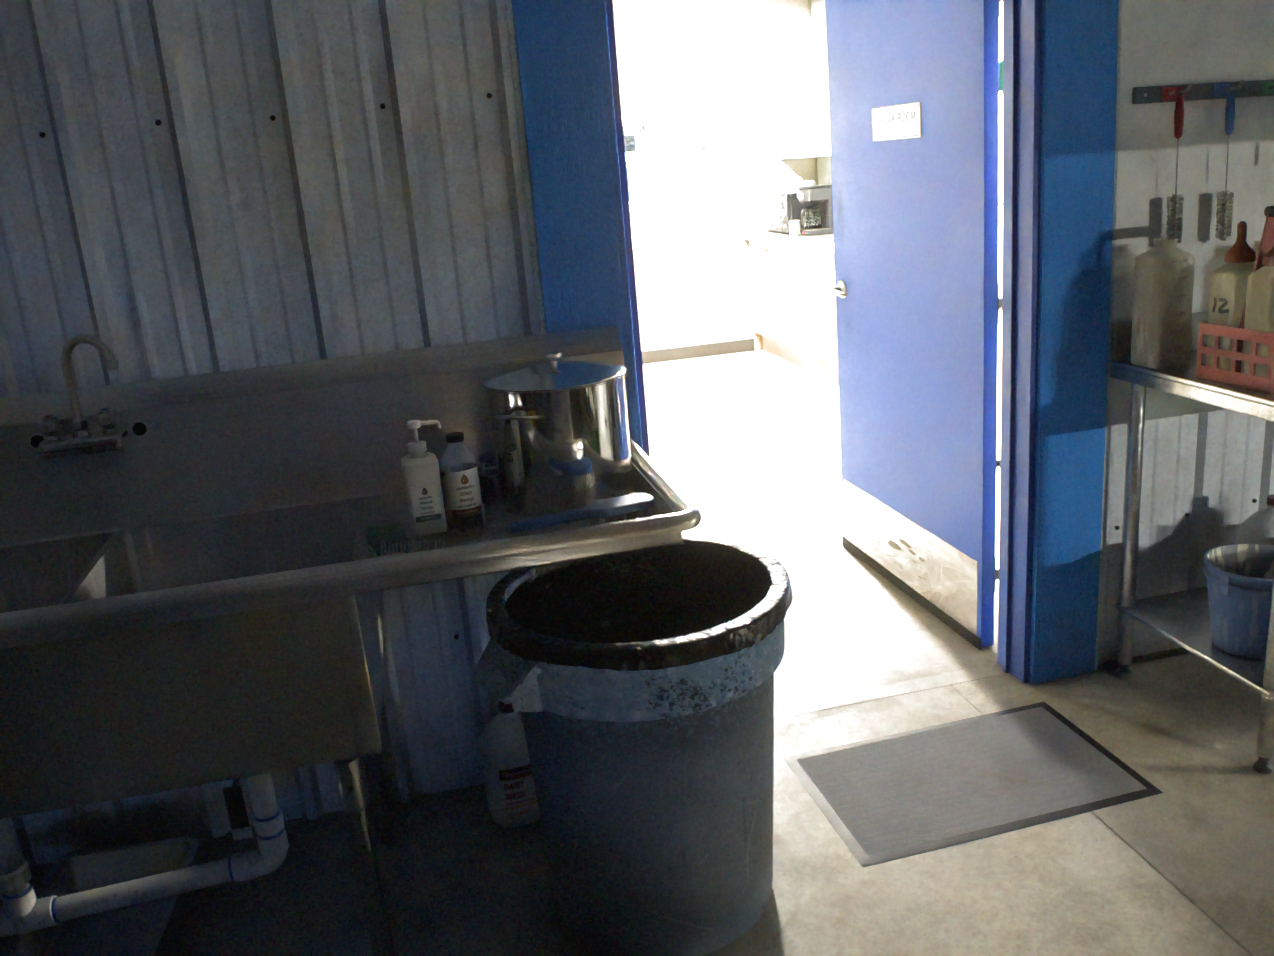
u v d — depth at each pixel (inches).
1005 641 120.73
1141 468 111.12
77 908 83.86
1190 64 103.95
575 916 84.13
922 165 124.32
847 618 139.54
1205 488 117.82
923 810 97.74
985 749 106.62
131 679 69.84
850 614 140.66
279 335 92.72
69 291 88.04
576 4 89.75
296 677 72.32
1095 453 112.61
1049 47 99.93
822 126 295.96
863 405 150.20
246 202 89.35
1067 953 79.06
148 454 89.11
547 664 74.57
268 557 93.12
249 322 91.85
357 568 69.90
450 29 89.39
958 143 116.01
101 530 89.72
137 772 71.54
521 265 95.31
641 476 87.43
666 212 317.19
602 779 76.96
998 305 116.29
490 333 96.74
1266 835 89.89
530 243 94.43
